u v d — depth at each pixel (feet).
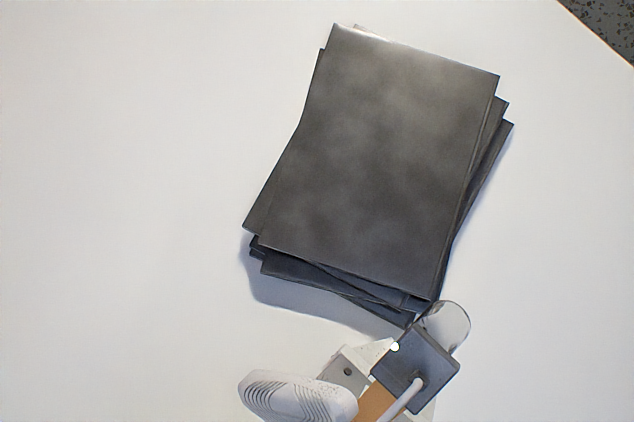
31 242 4.214
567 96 4.322
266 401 2.945
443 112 4.153
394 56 4.195
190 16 4.385
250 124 4.301
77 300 4.172
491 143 4.223
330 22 4.379
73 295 4.176
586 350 4.135
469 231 4.221
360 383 3.124
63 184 4.257
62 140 4.290
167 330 4.151
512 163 4.271
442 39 4.366
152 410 4.095
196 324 4.155
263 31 4.372
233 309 4.166
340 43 4.205
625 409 4.092
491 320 4.157
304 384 2.905
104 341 4.143
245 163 4.272
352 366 3.143
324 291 4.179
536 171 4.265
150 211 4.236
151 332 4.150
